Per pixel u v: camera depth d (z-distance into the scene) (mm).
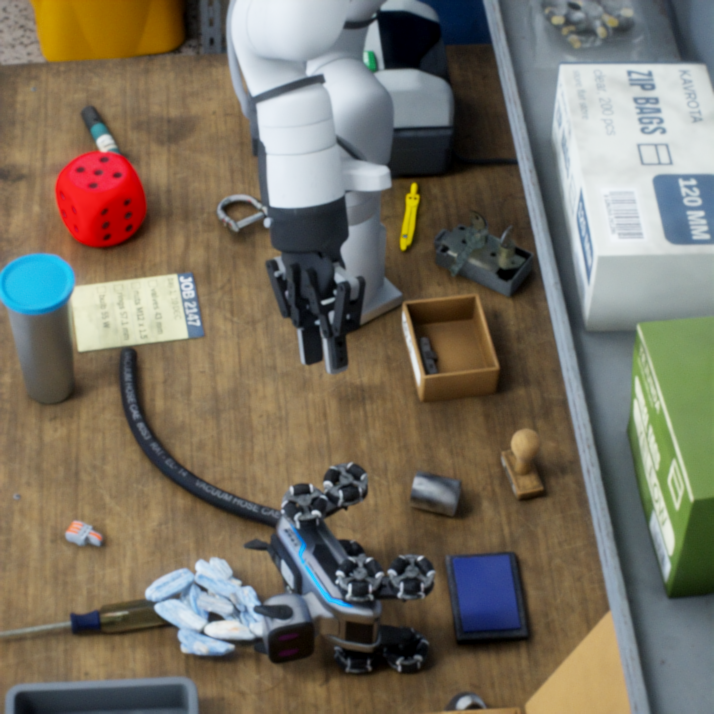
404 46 2433
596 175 1606
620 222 1569
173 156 2511
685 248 1551
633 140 1636
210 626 1997
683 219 1573
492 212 2454
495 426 2221
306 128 1794
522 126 1757
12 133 2536
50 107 2572
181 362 2275
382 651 2015
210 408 2229
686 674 1389
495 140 2545
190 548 2097
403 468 2177
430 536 2115
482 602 2041
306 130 1795
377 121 2099
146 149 2519
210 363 2275
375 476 2169
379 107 2088
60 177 2364
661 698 1375
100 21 3908
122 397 2216
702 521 1365
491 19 1889
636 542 1468
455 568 2069
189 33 4069
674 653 1401
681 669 1392
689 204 1585
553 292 1630
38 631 2003
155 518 2123
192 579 2036
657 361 1429
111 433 2201
